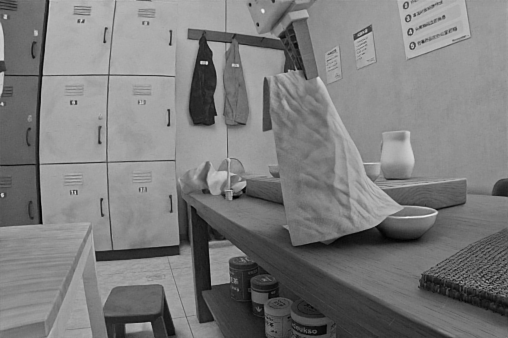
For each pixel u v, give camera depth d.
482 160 1.242
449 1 1.318
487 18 1.154
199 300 1.017
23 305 0.199
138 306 0.743
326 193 0.303
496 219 0.354
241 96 2.454
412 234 0.298
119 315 0.684
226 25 2.481
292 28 0.337
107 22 1.686
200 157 2.383
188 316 1.069
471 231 0.309
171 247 1.878
